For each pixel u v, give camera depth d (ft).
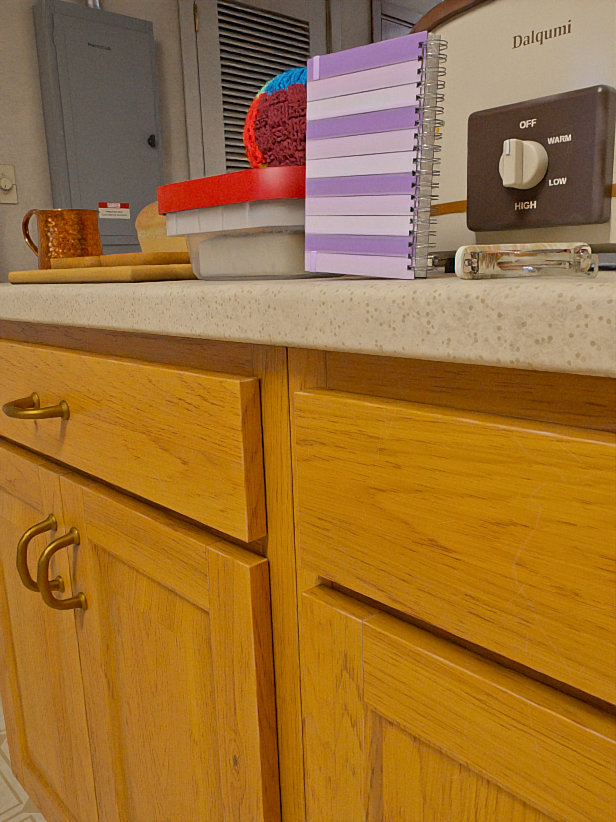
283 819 1.836
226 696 1.817
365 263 1.416
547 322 0.939
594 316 0.890
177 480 1.818
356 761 1.457
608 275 1.176
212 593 1.781
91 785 2.726
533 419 1.089
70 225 3.055
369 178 1.371
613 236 1.427
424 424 1.168
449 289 1.059
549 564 1.035
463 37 1.595
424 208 1.309
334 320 1.242
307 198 1.511
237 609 1.705
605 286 0.887
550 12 1.419
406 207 1.315
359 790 1.466
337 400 1.316
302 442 1.413
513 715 1.132
